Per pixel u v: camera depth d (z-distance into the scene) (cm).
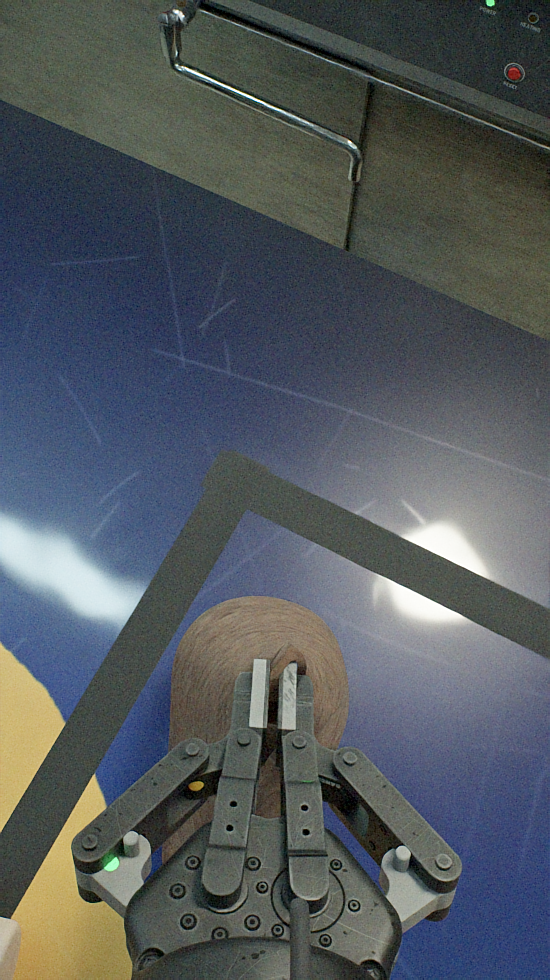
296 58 121.1
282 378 76.2
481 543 70.7
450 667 66.8
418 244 146.0
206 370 76.4
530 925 60.0
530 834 62.3
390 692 66.0
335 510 71.5
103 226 82.1
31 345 77.0
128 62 138.7
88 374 76.0
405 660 66.9
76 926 59.4
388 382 76.3
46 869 60.8
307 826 26.8
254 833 27.1
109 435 73.8
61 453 73.0
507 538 70.9
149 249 81.2
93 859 26.0
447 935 59.7
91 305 78.7
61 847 61.3
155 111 146.0
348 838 62.0
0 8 142.3
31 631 67.2
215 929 24.4
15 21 143.3
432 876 26.0
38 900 60.0
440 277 150.6
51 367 76.2
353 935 24.5
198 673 49.7
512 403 75.7
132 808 27.6
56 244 81.2
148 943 24.0
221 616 55.7
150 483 72.2
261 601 57.8
